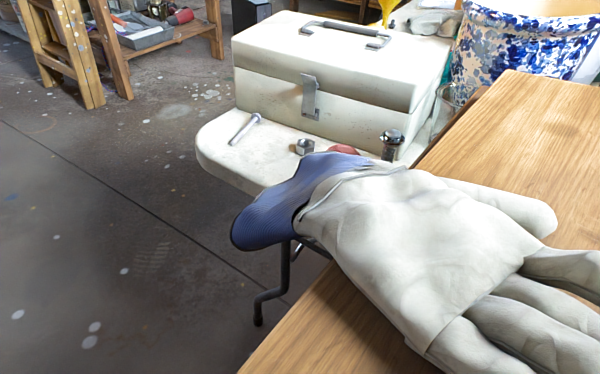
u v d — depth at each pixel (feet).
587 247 0.831
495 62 2.056
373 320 0.690
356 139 2.170
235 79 2.395
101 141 6.461
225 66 8.778
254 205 0.999
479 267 0.665
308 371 0.623
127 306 4.175
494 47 2.031
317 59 2.042
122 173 5.844
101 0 6.439
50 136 6.534
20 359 3.803
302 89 2.176
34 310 4.165
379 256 0.669
